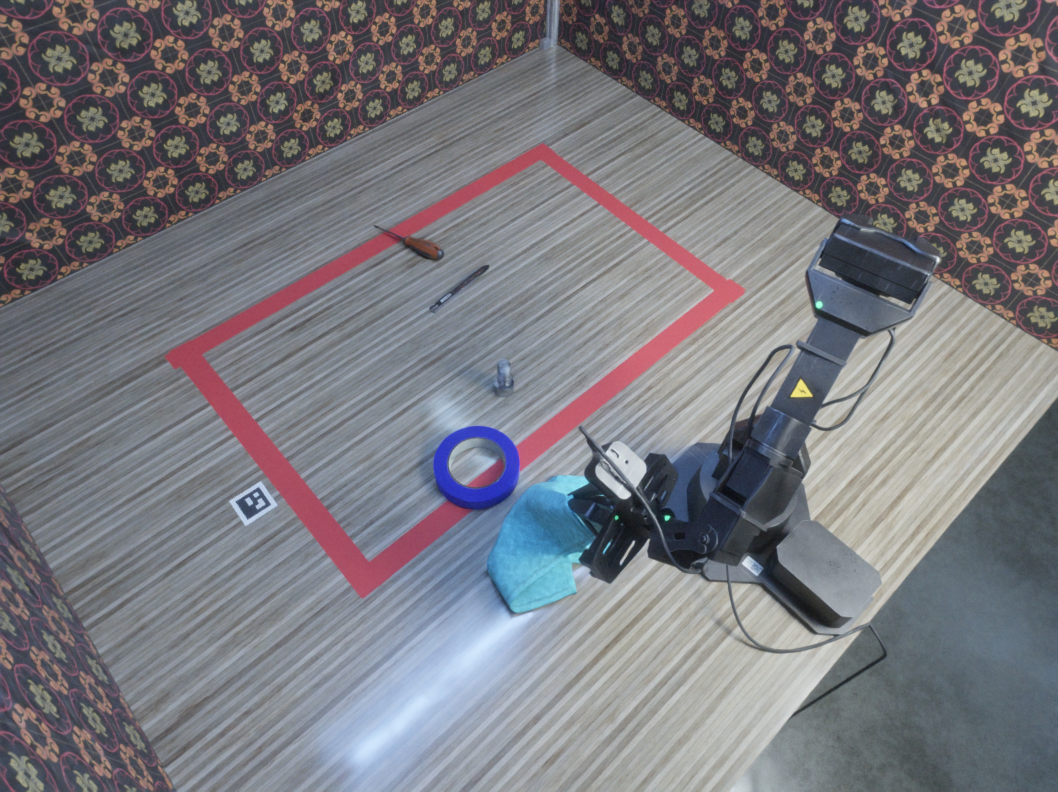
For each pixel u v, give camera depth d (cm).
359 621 90.9
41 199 111.7
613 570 77.2
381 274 124.2
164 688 86.1
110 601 91.7
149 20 106.3
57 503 99.0
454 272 124.8
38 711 61.3
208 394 109.5
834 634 90.8
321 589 93.1
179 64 113.0
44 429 105.5
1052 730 154.9
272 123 130.3
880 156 121.9
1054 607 169.9
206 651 88.5
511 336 117.2
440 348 115.5
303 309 119.4
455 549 96.5
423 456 104.4
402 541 97.0
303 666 87.8
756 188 138.9
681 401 110.8
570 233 130.9
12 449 103.5
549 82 156.9
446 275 124.4
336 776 81.3
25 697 60.8
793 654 89.9
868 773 149.3
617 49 152.4
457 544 96.9
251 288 121.7
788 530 98.2
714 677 88.2
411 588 93.4
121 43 105.7
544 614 91.9
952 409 111.2
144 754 78.4
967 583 172.5
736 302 122.4
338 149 142.5
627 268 126.3
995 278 118.8
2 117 101.4
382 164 140.4
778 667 89.0
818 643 90.2
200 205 130.7
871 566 90.9
